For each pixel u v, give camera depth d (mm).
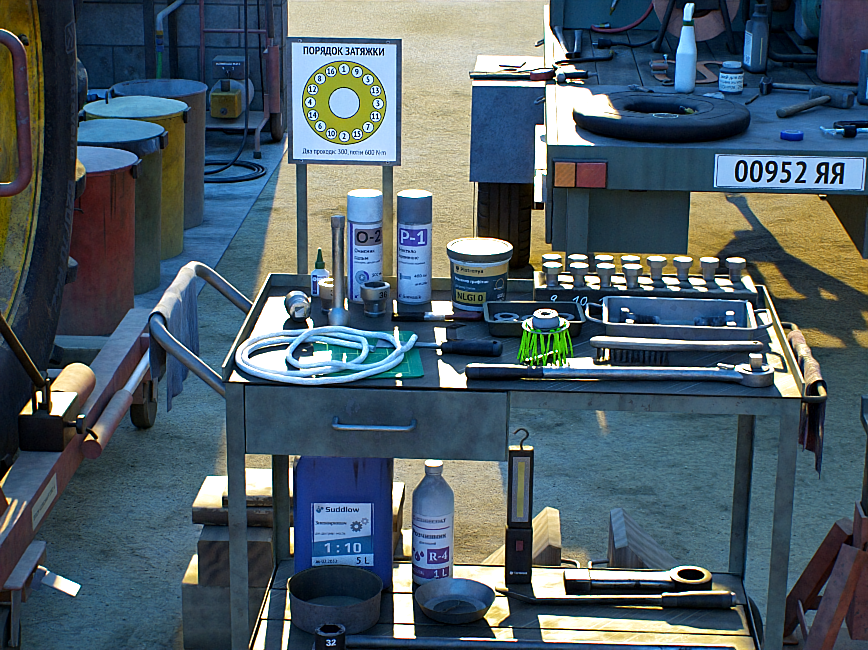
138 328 4896
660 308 3287
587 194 5033
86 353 5347
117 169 5621
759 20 6012
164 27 8614
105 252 5685
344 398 2975
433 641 3291
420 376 3001
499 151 6080
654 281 3376
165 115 6422
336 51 3354
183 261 6580
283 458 3595
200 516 3775
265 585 3741
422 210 3337
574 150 4974
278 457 3595
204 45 8448
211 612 3766
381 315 3311
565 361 3061
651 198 5180
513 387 2961
